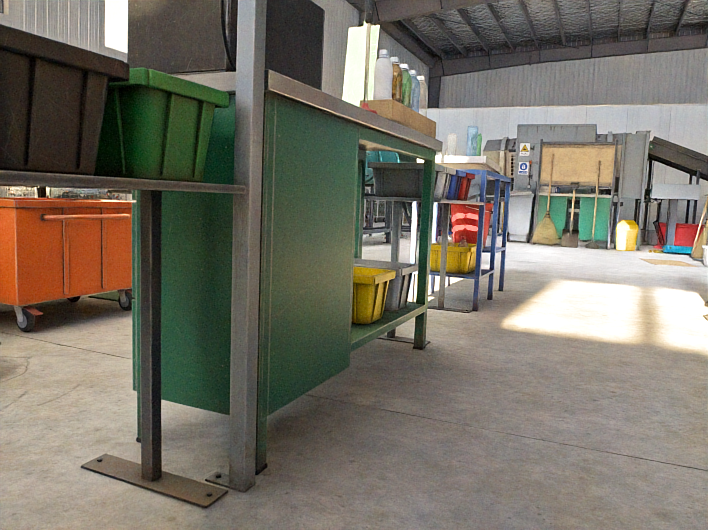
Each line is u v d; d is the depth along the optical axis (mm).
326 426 1514
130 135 900
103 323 2565
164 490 1136
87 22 10624
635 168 8993
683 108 13261
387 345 2395
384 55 1829
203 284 1243
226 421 1517
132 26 1277
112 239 2700
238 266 1111
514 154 11354
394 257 2463
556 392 1868
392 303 2131
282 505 1113
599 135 11102
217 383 1251
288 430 1477
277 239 1230
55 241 2413
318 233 1404
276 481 1207
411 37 26863
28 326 2322
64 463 1238
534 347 2461
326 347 1500
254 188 1098
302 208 1319
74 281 2520
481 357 2266
